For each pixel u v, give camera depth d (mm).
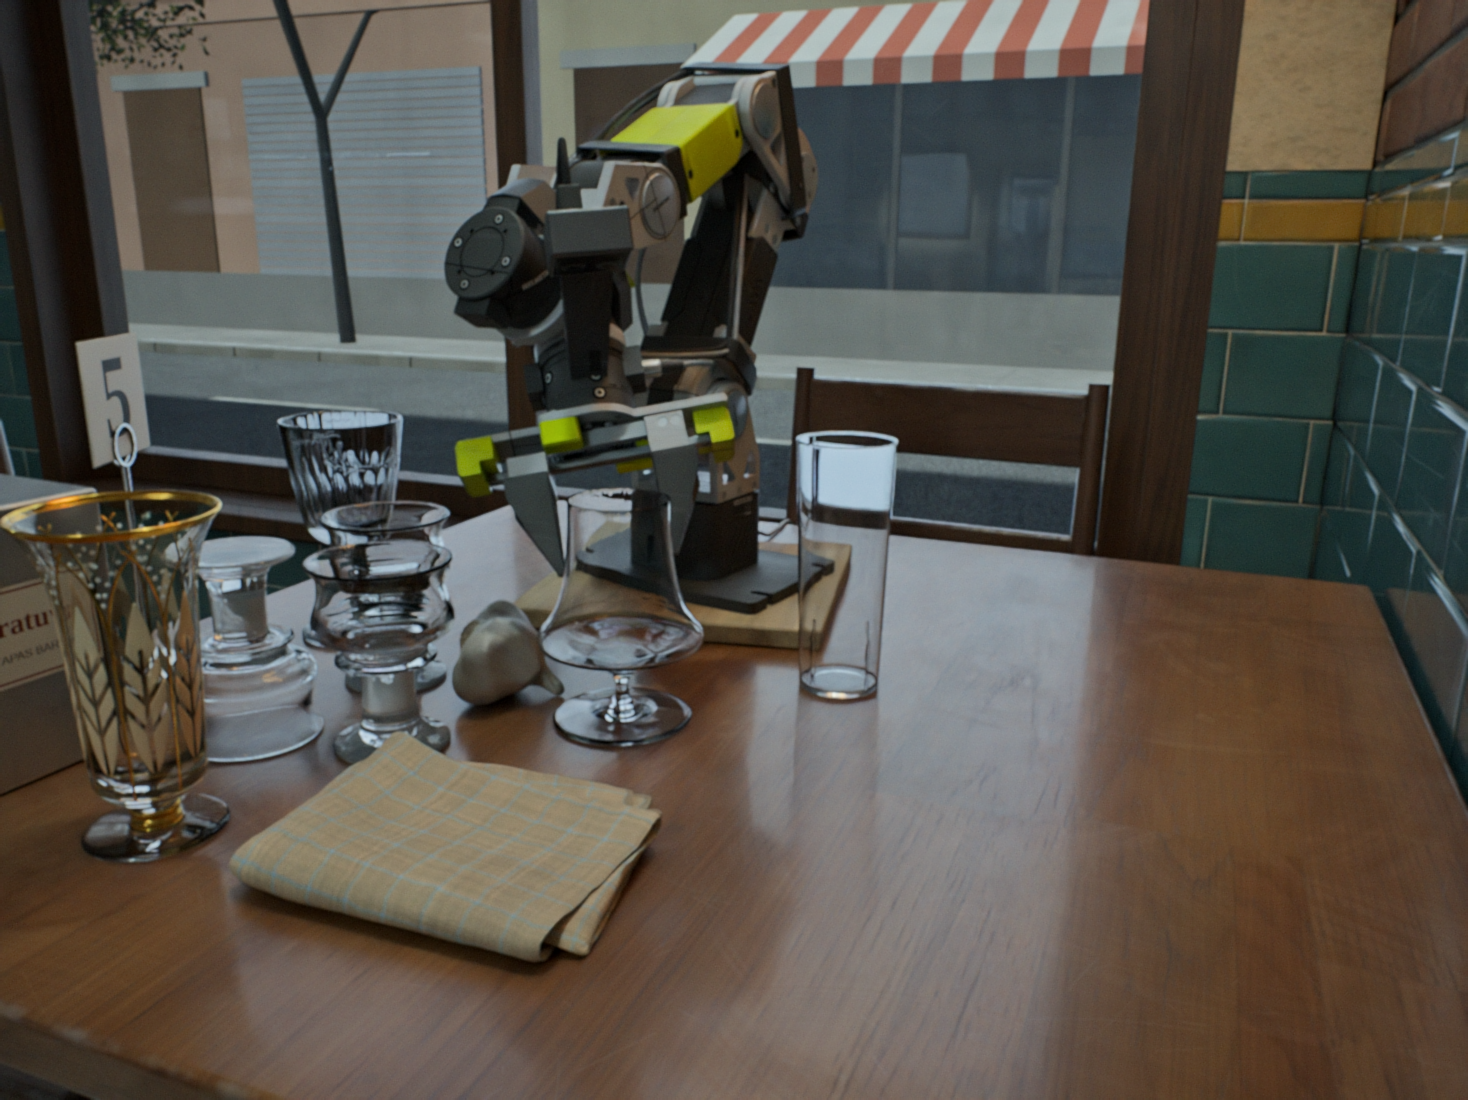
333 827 491
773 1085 377
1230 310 1362
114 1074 393
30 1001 414
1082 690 711
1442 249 829
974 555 1013
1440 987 430
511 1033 400
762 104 805
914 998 421
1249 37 1288
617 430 681
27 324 2122
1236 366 1374
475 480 669
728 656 763
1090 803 568
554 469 683
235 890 486
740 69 831
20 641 562
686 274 861
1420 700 729
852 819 550
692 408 690
